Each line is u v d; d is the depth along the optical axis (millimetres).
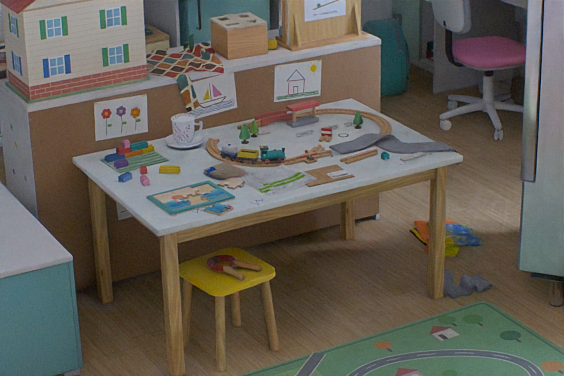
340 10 5363
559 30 4510
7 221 4650
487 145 6483
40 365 4471
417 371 4536
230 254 4714
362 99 5456
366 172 4677
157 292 5136
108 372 4586
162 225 4306
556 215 4766
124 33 4864
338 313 4946
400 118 6861
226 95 5134
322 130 4982
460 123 6774
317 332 4817
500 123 6519
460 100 6860
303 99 5314
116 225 5085
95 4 4769
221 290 4462
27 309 4376
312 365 4594
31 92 4760
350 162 4755
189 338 4798
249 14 5307
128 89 4920
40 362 4467
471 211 5765
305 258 5382
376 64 5432
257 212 4505
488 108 6649
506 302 4986
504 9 7248
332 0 5329
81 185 4955
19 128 4874
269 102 5241
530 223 4818
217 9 6625
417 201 5879
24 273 4327
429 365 4570
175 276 4414
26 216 4687
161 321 4920
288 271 5278
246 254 4711
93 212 4920
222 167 4712
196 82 5050
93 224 4949
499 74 7269
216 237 5329
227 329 4854
